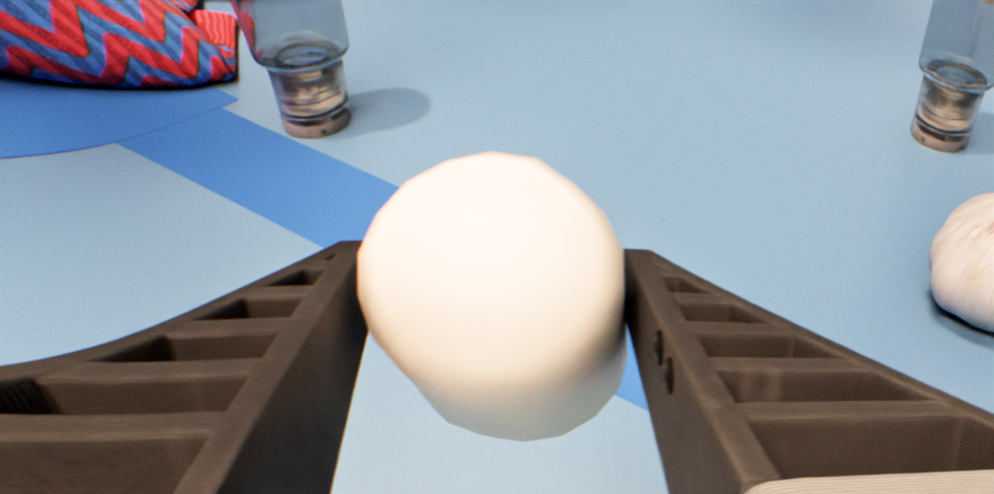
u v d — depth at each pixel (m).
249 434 0.058
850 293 0.303
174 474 0.058
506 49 0.366
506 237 0.095
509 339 0.094
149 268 0.251
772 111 0.370
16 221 0.253
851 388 0.086
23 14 0.283
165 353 0.074
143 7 0.301
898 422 0.076
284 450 0.066
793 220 0.324
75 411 0.064
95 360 0.066
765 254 0.308
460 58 0.356
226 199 0.277
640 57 0.380
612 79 0.363
